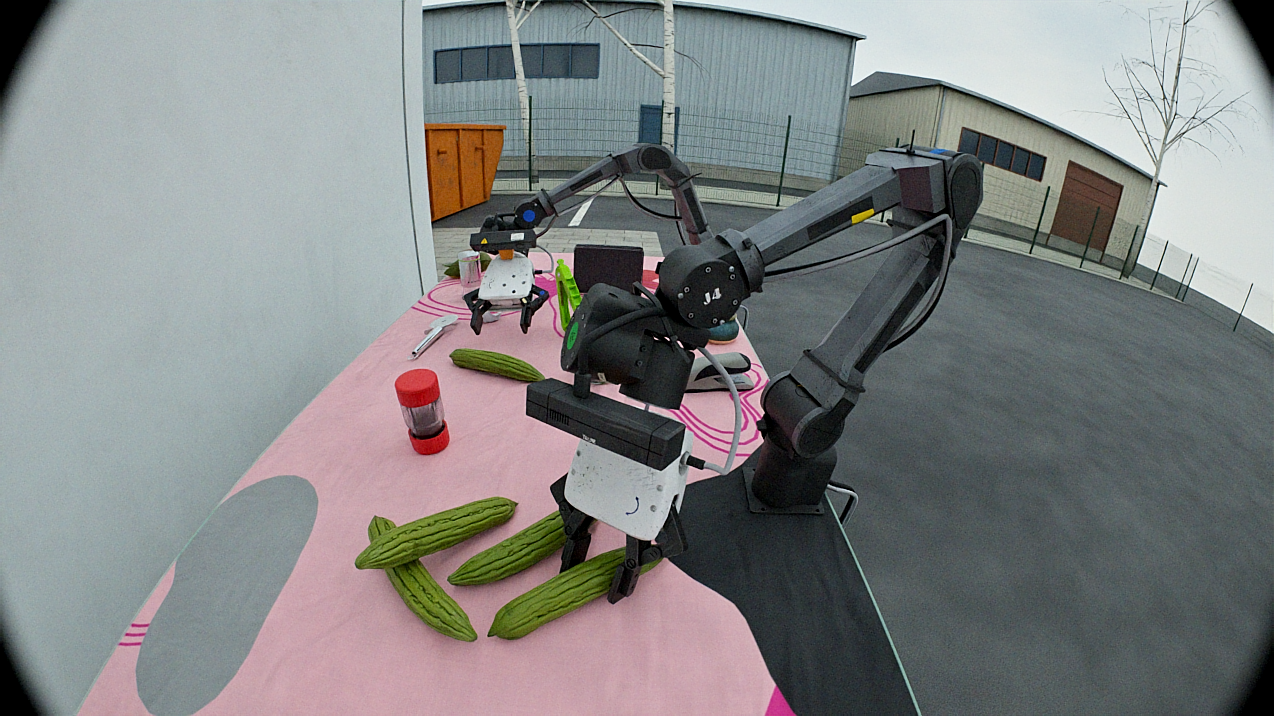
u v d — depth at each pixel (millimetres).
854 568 416
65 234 358
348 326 1394
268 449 501
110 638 393
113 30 322
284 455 496
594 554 428
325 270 1227
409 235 1813
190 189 644
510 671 309
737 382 720
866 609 371
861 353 405
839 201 323
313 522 411
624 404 315
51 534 322
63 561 336
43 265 322
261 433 956
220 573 323
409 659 303
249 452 905
